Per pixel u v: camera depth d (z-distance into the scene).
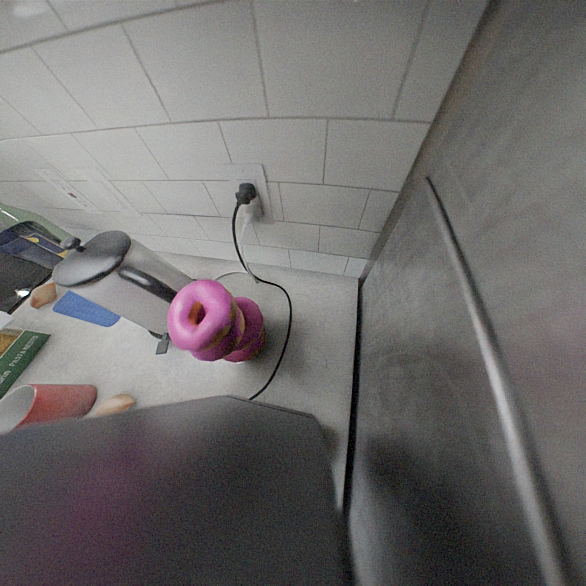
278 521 0.060
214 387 0.319
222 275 0.452
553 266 0.060
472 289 0.100
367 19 0.114
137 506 0.052
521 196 0.075
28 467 0.054
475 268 0.097
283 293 0.422
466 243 0.107
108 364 0.347
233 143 0.215
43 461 0.058
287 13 0.119
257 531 0.054
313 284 0.431
